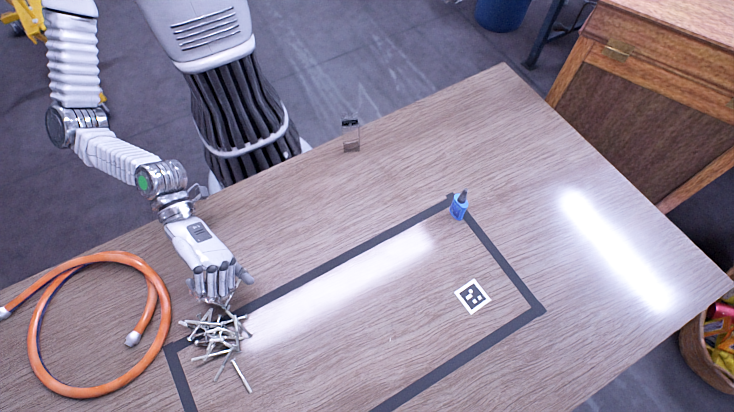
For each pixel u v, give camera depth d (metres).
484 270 0.873
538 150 1.028
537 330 0.812
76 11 0.782
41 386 0.761
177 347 0.795
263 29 2.463
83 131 0.825
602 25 0.997
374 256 0.888
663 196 1.258
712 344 1.509
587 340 0.802
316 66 2.309
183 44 0.972
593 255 0.890
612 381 1.507
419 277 0.865
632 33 0.970
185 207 0.742
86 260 0.847
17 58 2.339
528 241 0.906
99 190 1.908
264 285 0.856
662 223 0.928
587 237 0.911
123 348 0.794
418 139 1.045
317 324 0.817
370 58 2.341
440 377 0.769
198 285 0.714
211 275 0.719
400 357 0.787
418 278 0.864
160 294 0.821
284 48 2.381
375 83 2.245
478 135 1.051
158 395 0.754
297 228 0.921
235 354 0.789
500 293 0.848
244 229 0.920
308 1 2.594
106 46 2.388
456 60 2.333
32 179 1.937
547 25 2.061
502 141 1.042
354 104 2.170
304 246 0.900
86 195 1.894
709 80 0.944
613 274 0.869
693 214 1.848
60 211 1.853
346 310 0.831
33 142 2.045
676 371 1.524
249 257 0.887
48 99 2.185
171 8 0.885
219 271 0.735
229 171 1.397
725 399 1.478
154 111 2.145
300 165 1.005
